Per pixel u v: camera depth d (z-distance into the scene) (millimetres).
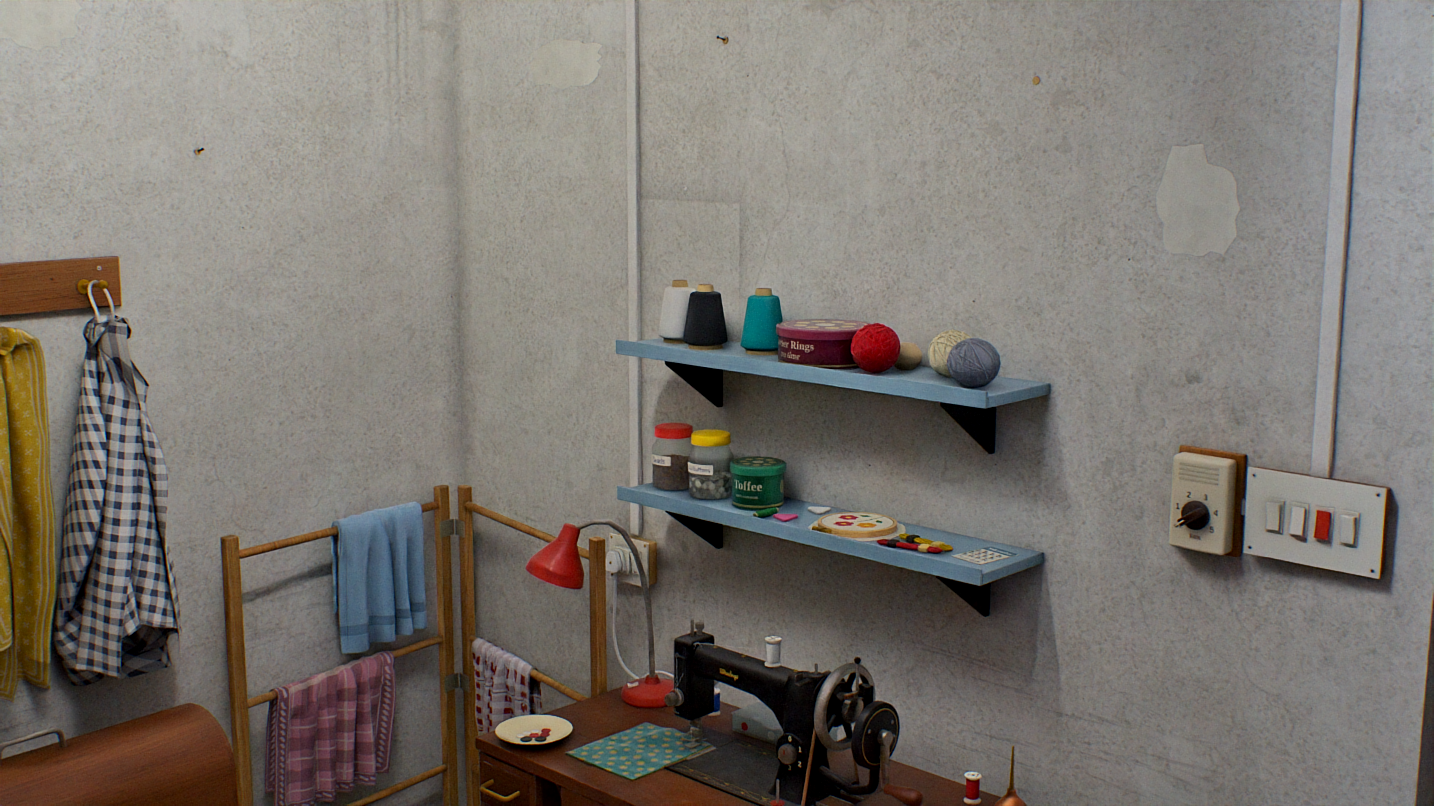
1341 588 2178
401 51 3283
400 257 3342
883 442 2701
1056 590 2498
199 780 2680
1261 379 2221
